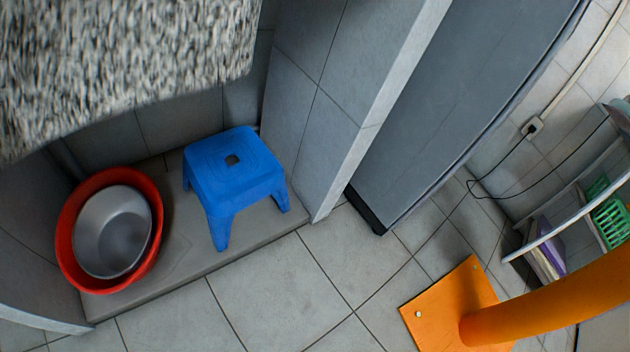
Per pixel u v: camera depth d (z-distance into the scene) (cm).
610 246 44.0
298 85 50.8
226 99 69.9
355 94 38.7
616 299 18.2
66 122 7.6
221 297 47.7
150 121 54.3
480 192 113.9
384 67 32.3
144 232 44.9
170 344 35.0
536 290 41.5
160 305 39.7
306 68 46.5
